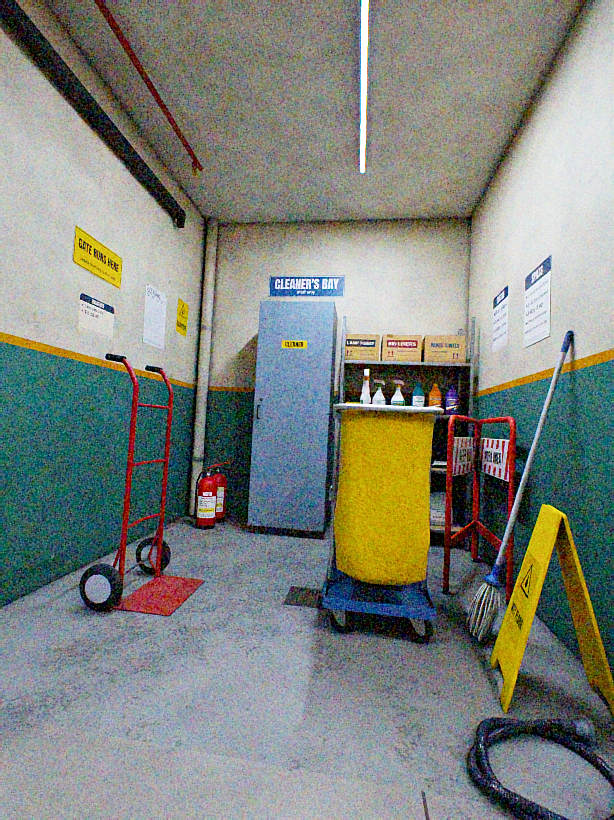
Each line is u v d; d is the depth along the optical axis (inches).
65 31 76.75
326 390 120.62
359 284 140.09
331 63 81.12
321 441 119.94
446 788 37.64
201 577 85.63
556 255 73.56
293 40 76.69
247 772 38.29
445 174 114.02
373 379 126.48
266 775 38.06
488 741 42.79
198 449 140.46
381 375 137.15
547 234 77.60
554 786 38.45
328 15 71.72
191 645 59.48
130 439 71.52
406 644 62.80
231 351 145.51
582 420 62.57
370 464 59.98
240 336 145.34
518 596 55.15
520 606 53.19
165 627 64.26
